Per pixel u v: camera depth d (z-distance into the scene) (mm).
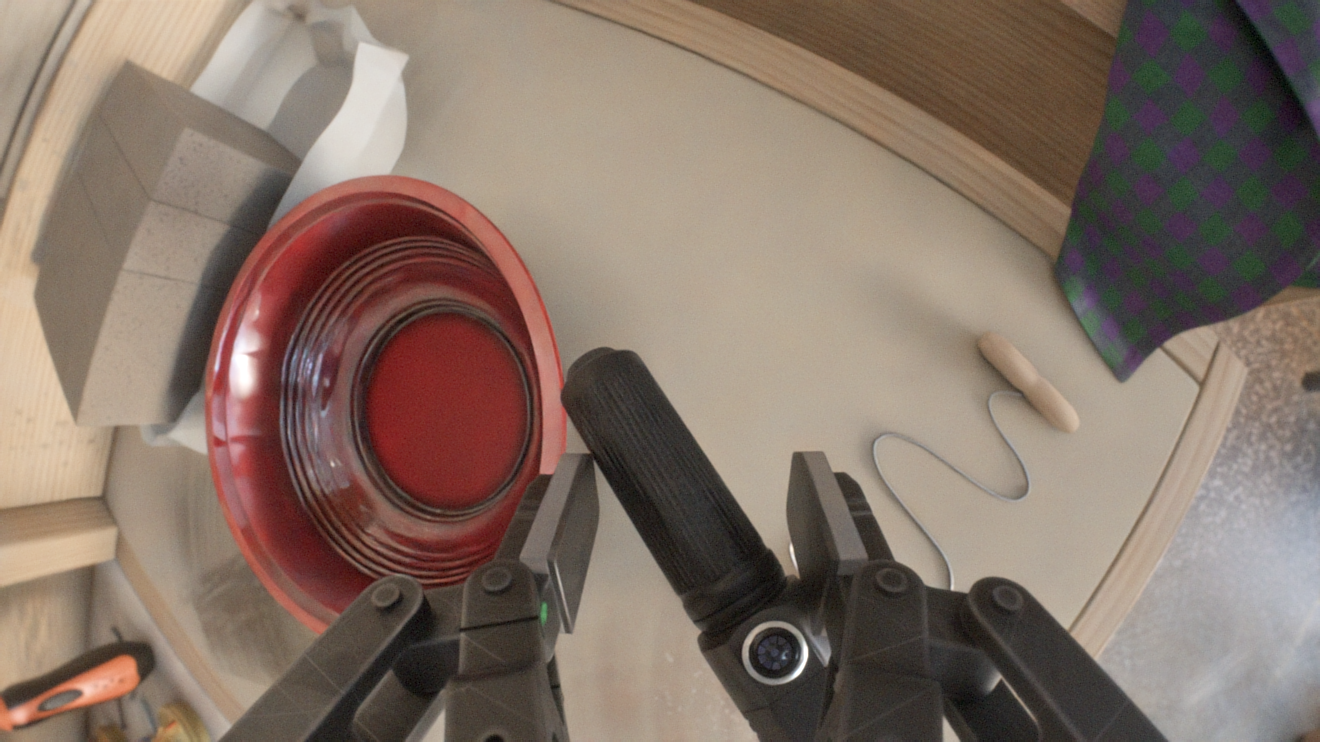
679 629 208
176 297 177
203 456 272
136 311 161
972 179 191
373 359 239
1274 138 83
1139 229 138
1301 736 589
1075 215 175
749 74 212
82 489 289
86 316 152
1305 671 617
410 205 165
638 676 210
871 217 198
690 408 210
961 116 236
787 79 208
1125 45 102
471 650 61
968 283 189
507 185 231
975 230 189
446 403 228
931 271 192
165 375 191
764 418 204
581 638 216
